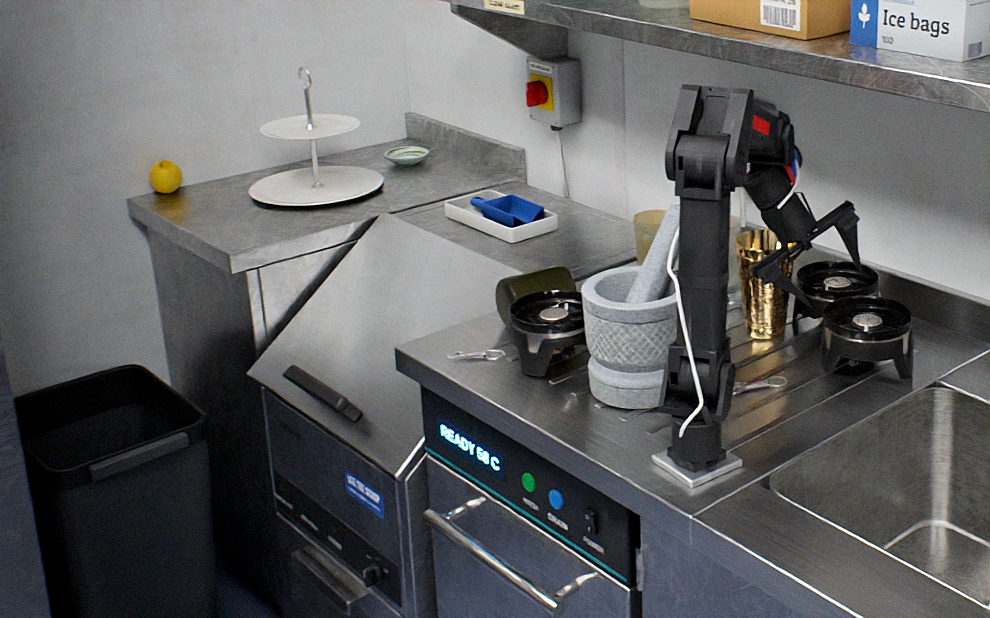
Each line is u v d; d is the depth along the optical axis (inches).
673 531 56.18
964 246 72.49
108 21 95.01
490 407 65.61
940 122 71.69
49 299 96.57
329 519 85.04
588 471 60.16
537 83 94.39
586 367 68.93
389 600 81.09
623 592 62.09
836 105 77.11
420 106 113.53
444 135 110.04
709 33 68.18
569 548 65.15
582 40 94.09
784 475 59.11
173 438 88.03
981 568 65.19
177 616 92.76
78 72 94.35
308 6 105.64
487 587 72.35
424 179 102.59
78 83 94.52
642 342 62.82
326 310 89.05
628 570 61.45
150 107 98.45
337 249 92.45
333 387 83.29
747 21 68.74
